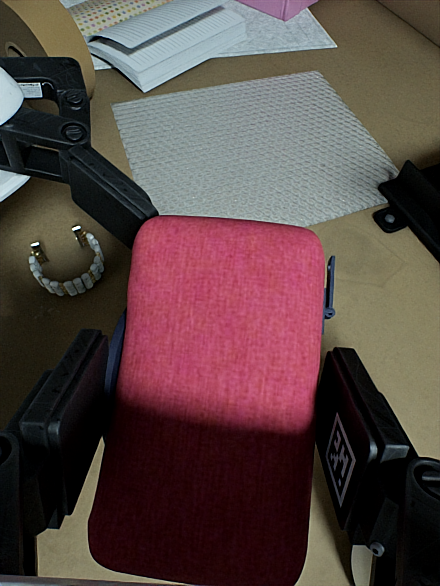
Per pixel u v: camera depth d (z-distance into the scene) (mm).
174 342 107
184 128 474
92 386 99
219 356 103
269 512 93
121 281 359
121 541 96
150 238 114
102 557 96
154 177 430
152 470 100
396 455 78
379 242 398
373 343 339
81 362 95
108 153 446
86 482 273
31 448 77
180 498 96
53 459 80
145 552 94
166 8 532
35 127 141
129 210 139
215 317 105
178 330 107
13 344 323
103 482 104
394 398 315
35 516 76
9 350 320
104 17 565
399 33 628
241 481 95
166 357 106
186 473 97
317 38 600
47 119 144
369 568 218
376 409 87
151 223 116
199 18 561
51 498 81
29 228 386
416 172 399
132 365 110
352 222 410
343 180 442
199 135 464
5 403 298
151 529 95
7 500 62
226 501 94
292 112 502
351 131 488
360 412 88
